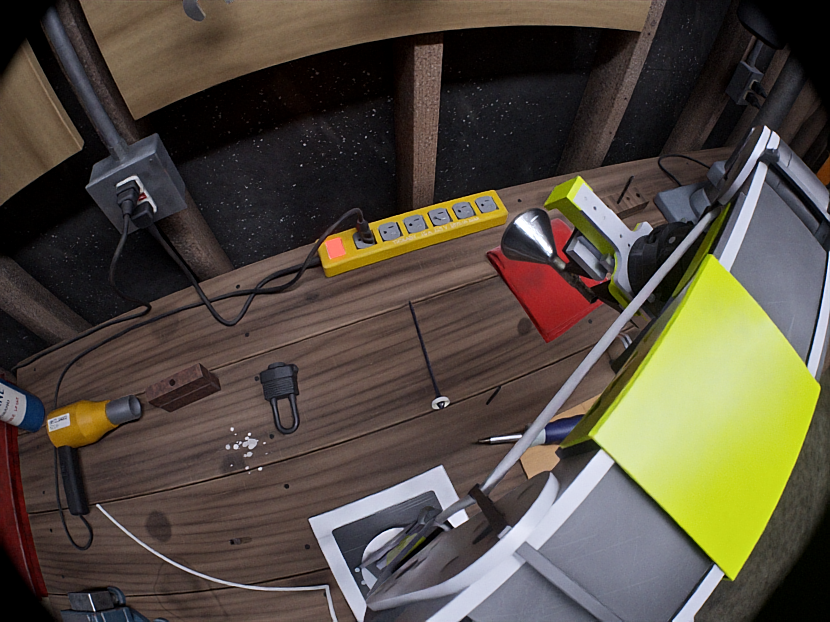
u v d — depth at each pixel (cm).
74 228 55.4
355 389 59.1
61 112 30.5
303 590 46.5
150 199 44.8
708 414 8.8
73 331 70.5
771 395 8.8
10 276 50.2
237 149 59.6
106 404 52.0
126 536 47.7
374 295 65.4
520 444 15.5
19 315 53.2
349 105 60.6
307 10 34.7
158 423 56.2
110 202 41.8
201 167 59.4
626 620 7.1
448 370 60.2
